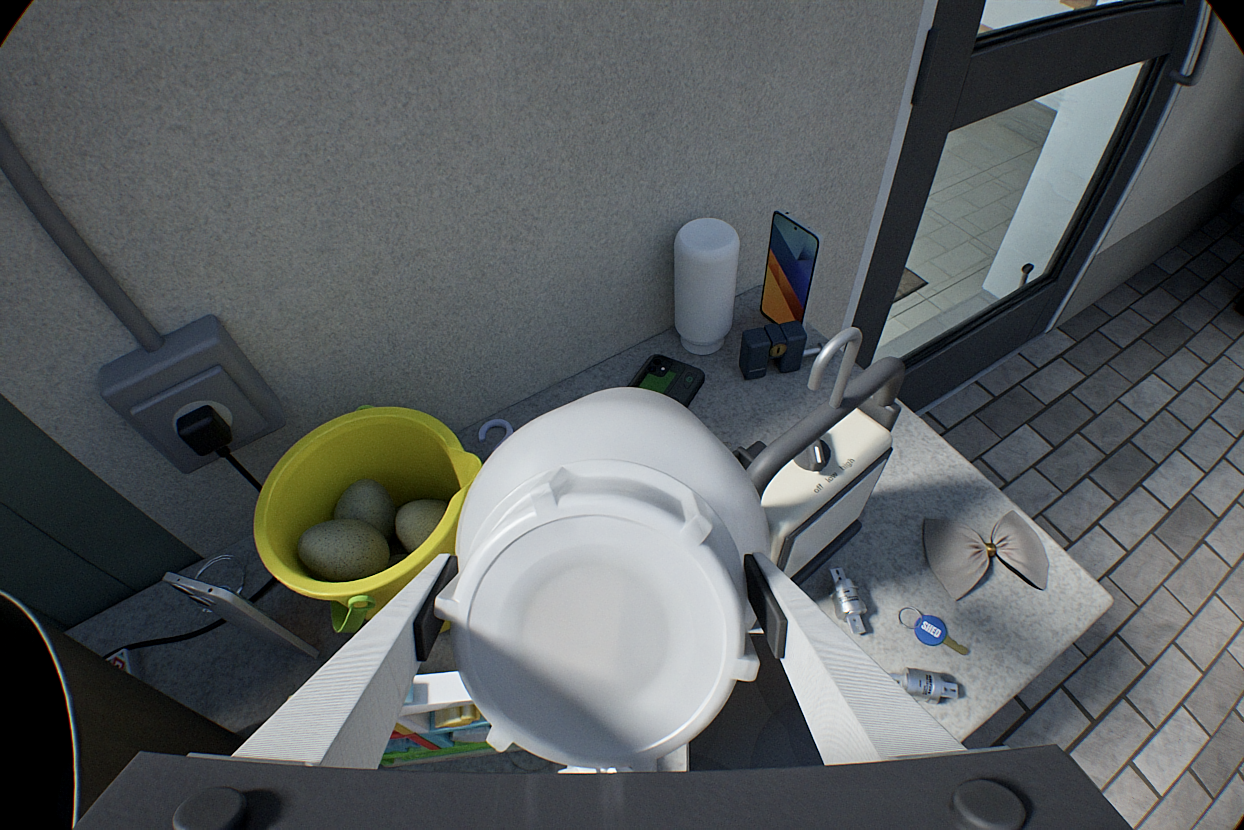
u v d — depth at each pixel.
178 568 0.696
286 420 0.632
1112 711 1.210
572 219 0.648
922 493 0.675
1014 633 0.576
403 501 0.665
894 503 0.671
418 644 0.123
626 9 0.517
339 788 0.053
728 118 0.660
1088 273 1.682
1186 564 1.379
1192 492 1.490
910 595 0.609
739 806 0.052
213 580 0.676
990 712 0.538
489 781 0.054
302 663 0.614
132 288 0.461
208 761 0.054
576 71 0.536
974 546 0.613
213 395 0.514
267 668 0.612
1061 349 1.810
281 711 0.089
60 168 0.376
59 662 0.319
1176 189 1.646
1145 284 1.957
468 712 0.445
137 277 0.457
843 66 0.688
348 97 0.455
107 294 0.437
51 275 0.418
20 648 0.404
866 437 0.504
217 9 0.367
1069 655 1.291
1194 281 1.953
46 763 0.437
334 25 0.414
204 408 0.508
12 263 0.395
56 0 0.302
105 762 0.309
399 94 0.473
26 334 0.433
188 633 0.634
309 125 0.454
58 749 0.450
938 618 0.589
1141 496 1.499
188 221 0.452
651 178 0.664
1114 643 1.293
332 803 0.051
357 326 0.602
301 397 0.623
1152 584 1.361
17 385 0.453
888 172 0.877
